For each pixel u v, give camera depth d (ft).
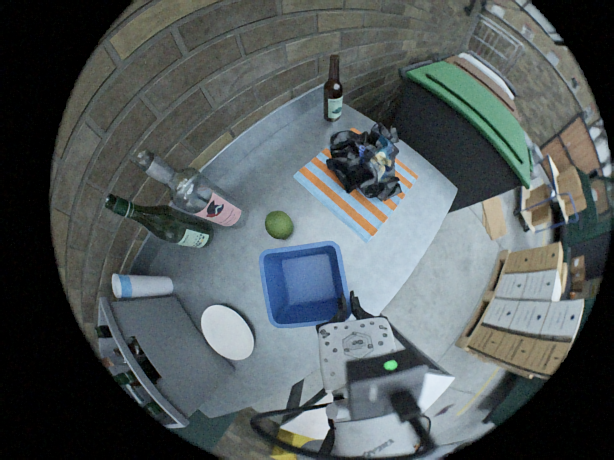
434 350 2.813
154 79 0.379
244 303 1.018
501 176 1.154
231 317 0.939
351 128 1.633
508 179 1.085
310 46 1.059
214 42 0.518
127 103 0.302
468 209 4.397
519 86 4.364
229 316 0.940
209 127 0.980
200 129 0.921
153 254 1.003
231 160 1.360
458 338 2.863
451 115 1.263
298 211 1.303
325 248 1.015
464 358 2.499
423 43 2.229
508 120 1.114
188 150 0.942
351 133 1.514
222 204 0.878
